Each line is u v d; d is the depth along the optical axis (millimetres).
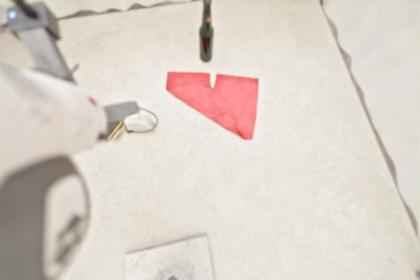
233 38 683
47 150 109
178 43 671
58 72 192
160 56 657
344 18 666
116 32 675
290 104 627
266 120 611
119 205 538
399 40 502
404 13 492
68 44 658
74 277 494
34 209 88
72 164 123
